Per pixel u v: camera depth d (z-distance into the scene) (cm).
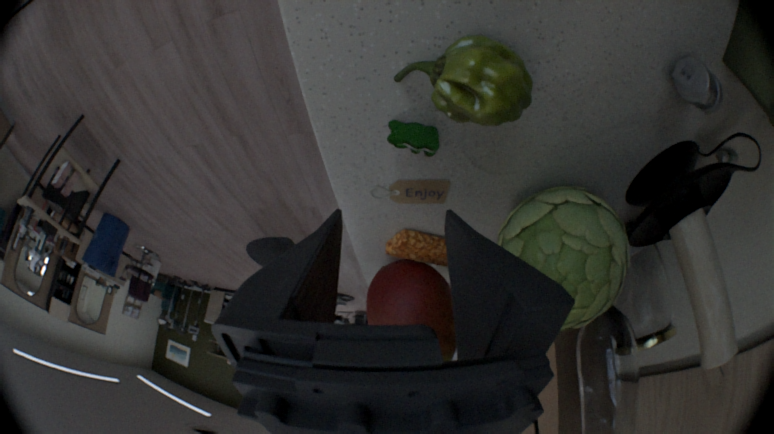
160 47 66.5
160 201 178.0
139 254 355.3
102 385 158.7
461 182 17.4
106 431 75.3
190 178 149.7
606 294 10.4
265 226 207.9
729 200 9.4
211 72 84.3
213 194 167.1
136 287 269.2
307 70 10.5
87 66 55.0
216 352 439.5
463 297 10.2
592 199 12.5
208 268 353.1
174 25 60.2
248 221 201.6
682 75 5.2
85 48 45.6
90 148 108.5
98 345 248.5
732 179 8.6
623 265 10.7
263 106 103.7
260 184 156.0
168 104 94.4
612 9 5.5
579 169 15.0
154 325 444.7
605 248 10.5
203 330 466.1
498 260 8.2
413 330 5.4
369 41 9.3
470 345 9.0
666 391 13.2
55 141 80.5
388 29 8.8
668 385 13.3
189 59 76.1
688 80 5.1
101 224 194.4
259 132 117.6
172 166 137.5
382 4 7.8
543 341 6.4
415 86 11.2
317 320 8.5
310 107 12.4
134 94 83.1
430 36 8.9
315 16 8.2
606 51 7.4
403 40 9.2
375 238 25.5
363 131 13.8
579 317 11.4
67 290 194.1
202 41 70.5
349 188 18.5
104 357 254.2
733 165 5.2
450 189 18.1
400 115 12.8
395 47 9.5
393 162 16.0
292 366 5.1
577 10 6.3
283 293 6.5
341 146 14.9
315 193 163.5
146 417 163.6
